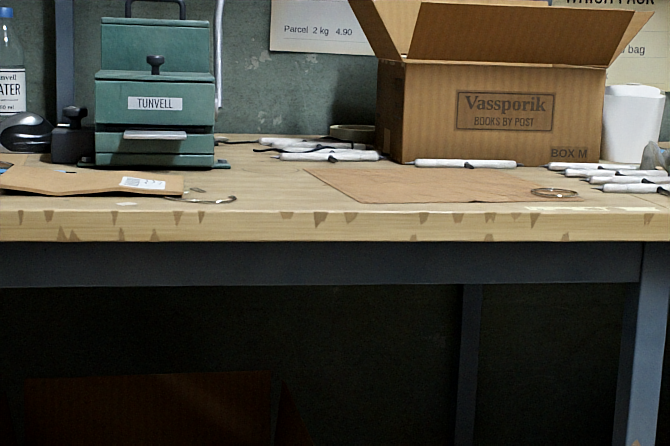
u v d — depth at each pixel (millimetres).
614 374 2115
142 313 1917
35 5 1781
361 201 1158
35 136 1481
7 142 1460
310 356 1991
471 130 1511
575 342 2086
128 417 1661
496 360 2062
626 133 1626
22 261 1095
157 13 1819
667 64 2003
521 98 1512
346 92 1906
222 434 1695
